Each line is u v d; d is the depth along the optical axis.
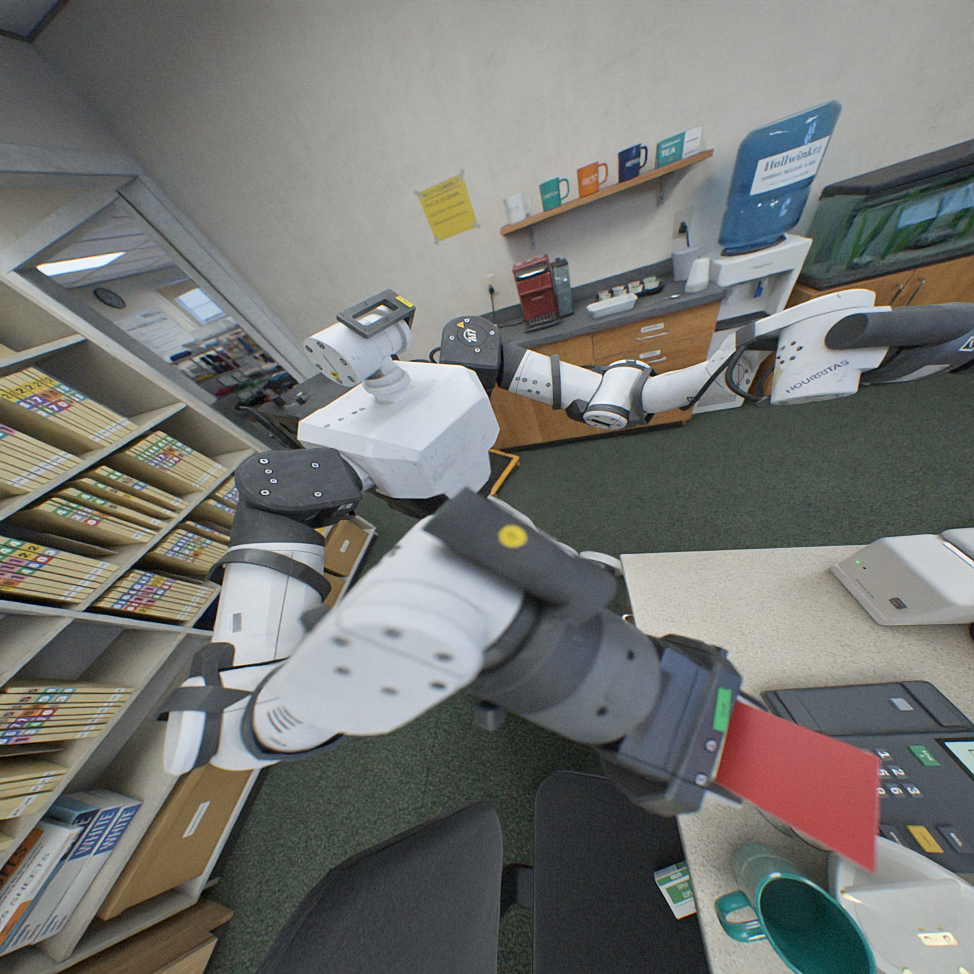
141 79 1.168
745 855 0.356
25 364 0.923
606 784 0.645
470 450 0.491
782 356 0.330
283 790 1.173
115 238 3.230
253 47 1.089
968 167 1.015
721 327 1.520
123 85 1.184
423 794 1.045
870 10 0.949
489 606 0.129
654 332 1.422
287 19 1.036
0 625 0.865
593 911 0.531
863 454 1.465
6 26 1.043
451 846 0.435
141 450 0.987
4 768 0.743
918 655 0.452
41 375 0.825
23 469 0.776
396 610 0.105
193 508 1.196
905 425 1.510
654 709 0.166
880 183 1.060
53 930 0.746
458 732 1.142
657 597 0.615
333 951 0.285
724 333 1.546
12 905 0.682
